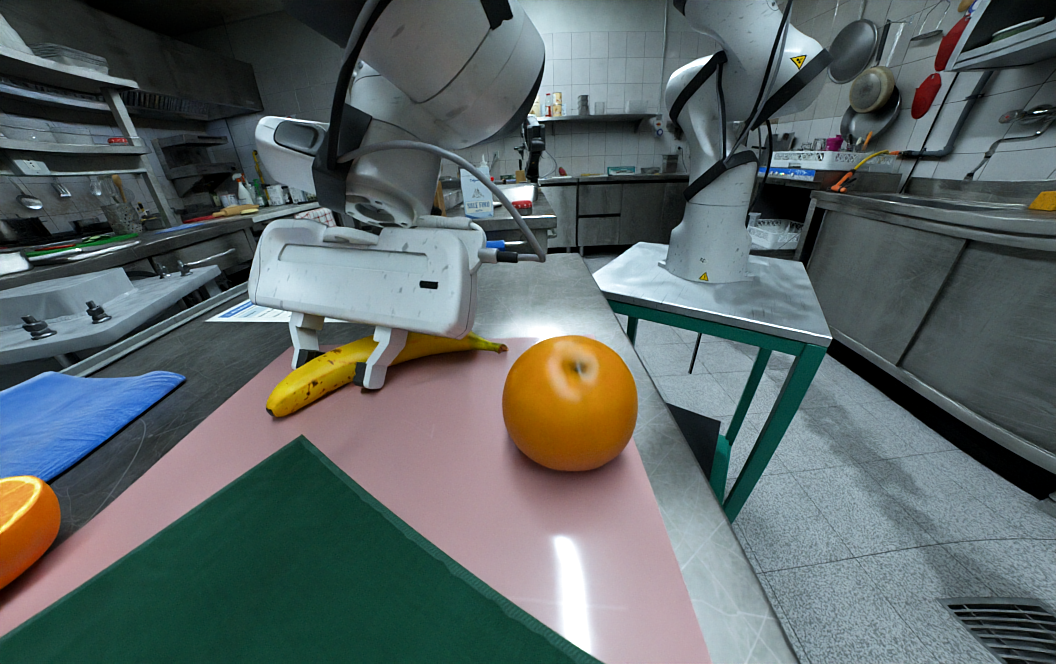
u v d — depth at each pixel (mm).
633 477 152
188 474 159
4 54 814
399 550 124
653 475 152
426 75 170
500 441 178
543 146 1462
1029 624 626
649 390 210
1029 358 783
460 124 208
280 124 181
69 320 470
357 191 213
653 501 139
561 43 3007
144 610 99
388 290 208
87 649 90
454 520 137
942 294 1000
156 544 122
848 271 1389
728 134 499
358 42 133
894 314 1175
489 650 93
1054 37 865
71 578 109
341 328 323
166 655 88
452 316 196
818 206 1527
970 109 1196
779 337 409
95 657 88
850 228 1359
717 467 830
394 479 158
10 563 102
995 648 569
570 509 139
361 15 125
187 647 90
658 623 98
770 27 350
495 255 210
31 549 107
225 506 141
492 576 116
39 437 171
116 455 171
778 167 1778
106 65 1037
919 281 1066
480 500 146
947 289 982
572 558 120
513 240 994
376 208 251
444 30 150
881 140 1632
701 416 879
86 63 983
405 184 218
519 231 980
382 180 207
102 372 264
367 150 177
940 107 1306
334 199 223
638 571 114
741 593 103
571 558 120
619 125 3379
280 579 113
